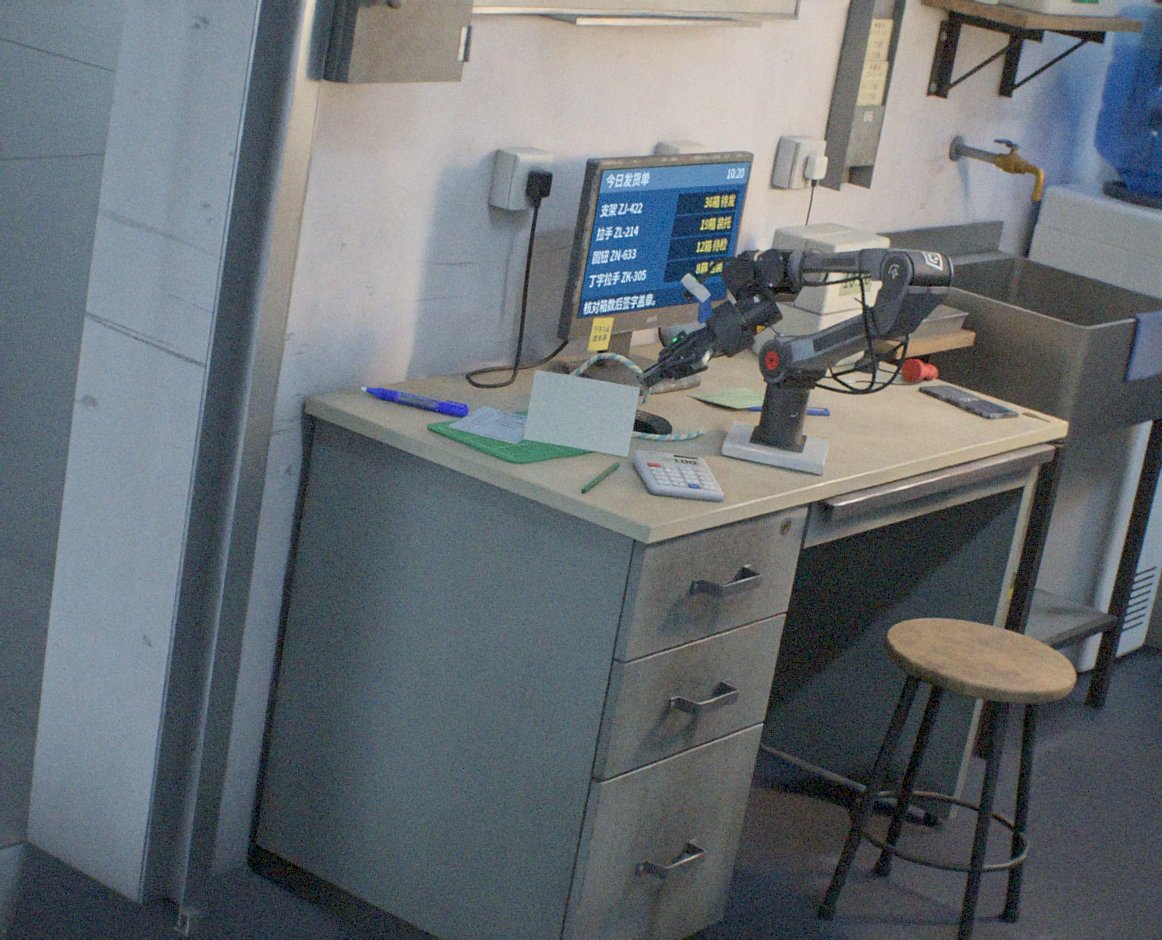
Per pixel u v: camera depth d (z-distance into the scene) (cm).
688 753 365.4
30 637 466.8
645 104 415.7
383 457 364.3
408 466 361.7
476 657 359.0
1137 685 542.9
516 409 381.0
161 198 353.4
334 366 374.3
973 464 406.5
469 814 363.5
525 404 384.5
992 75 505.8
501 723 357.9
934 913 417.3
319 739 378.7
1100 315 514.7
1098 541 533.2
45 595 488.3
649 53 412.3
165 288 355.1
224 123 344.7
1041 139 531.0
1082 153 548.4
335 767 377.6
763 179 450.5
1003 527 436.6
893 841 425.6
